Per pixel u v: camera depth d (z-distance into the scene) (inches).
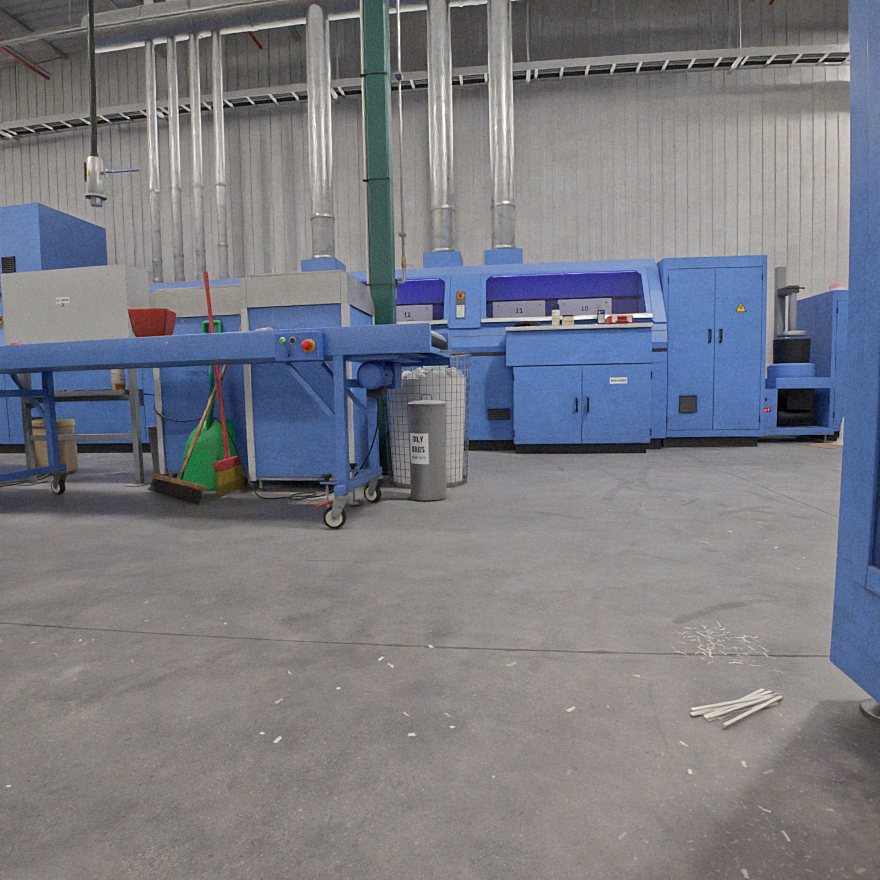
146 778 33.52
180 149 299.23
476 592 64.21
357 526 96.07
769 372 212.81
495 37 212.07
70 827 29.39
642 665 46.40
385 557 78.23
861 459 35.47
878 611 34.78
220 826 29.70
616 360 181.60
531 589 64.71
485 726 38.62
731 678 43.72
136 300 139.69
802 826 28.39
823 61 242.80
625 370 181.47
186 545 85.93
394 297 151.57
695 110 264.63
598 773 33.43
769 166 262.79
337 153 288.70
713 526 90.22
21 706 41.30
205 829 29.47
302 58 286.18
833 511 97.68
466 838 28.73
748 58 242.24
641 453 184.83
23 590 66.55
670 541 82.49
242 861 27.36
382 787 32.74
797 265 265.53
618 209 273.80
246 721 39.63
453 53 276.43
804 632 51.16
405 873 26.60
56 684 44.63
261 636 53.64
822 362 210.66
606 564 72.89
